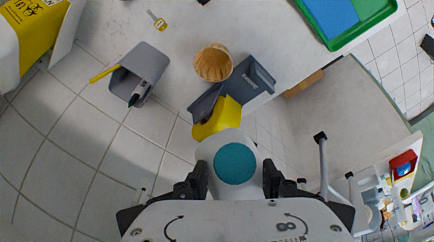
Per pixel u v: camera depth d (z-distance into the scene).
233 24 0.295
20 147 0.148
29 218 0.116
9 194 0.099
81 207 0.198
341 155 0.760
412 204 1.121
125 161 0.294
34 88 0.195
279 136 0.873
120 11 0.272
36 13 0.122
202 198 0.133
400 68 1.142
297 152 0.963
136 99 0.305
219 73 0.347
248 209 0.078
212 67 0.358
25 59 0.140
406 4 0.734
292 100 1.237
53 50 0.210
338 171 0.730
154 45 0.329
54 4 0.155
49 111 0.213
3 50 0.076
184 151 0.411
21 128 0.158
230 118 0.333
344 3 0.237
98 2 0.251
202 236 0.059
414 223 1.056
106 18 0.279
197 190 0.125
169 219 0.070
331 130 0.876
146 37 0.316
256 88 0.376
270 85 0.325
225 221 0.068
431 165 1.082
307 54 0.325
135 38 0.316
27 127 0.169
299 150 0.967
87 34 0.300
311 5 0.252
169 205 0.082
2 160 0.107
